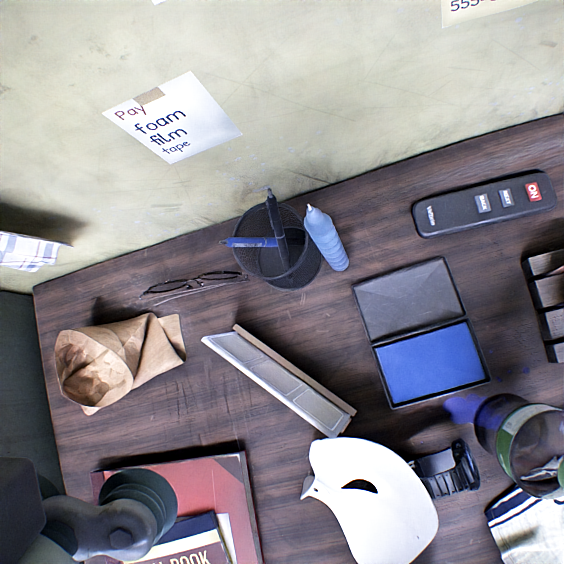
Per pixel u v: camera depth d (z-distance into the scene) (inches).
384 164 21.65
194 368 22.36
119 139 14.59
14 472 4.23
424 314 19.95
